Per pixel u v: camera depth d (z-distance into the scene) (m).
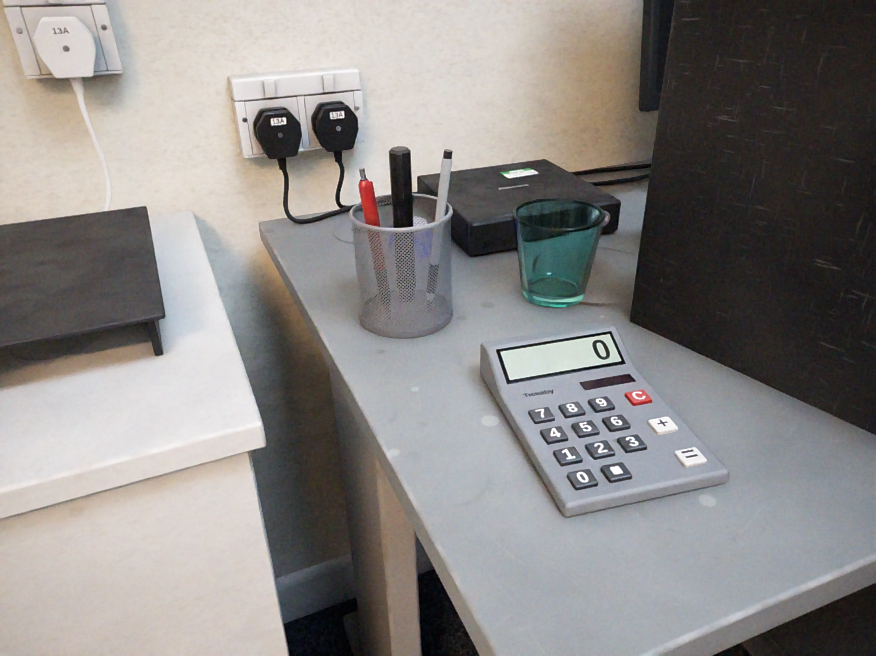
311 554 1.158
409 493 0.419
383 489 0.703
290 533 1.118
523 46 0.897
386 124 0.871
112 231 0.626
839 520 0.394
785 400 0.494
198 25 0.741
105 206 0.739
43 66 0.678
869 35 0.390
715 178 0.489
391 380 0.525
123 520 0.457
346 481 0.878
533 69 0.917
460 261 0.716
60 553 0.450
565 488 0.403
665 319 0.565
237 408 0.465
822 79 0.415
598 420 0.457
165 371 0.507
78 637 0.486
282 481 1.064
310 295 0.654
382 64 0.835
